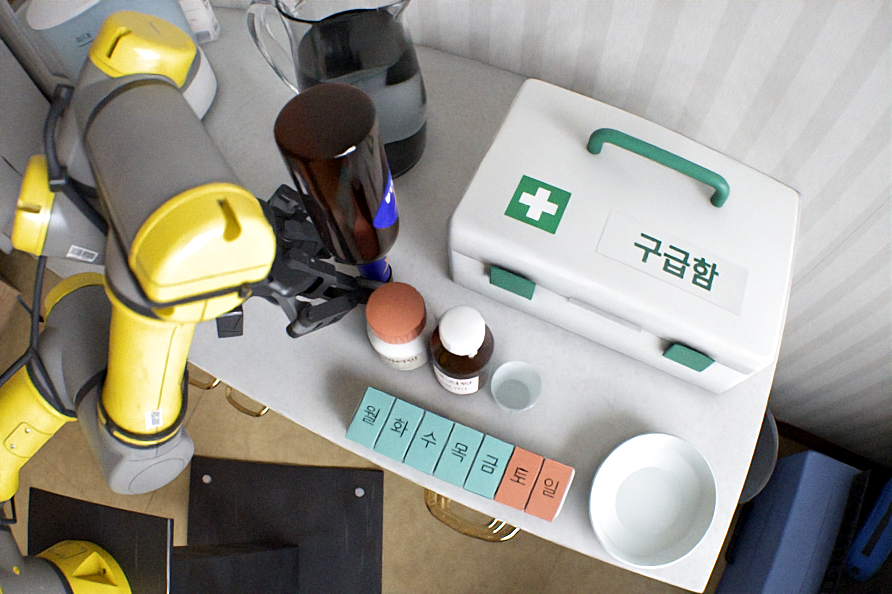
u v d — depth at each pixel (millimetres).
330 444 1198
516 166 425
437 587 1078
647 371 464
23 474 1162
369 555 1095
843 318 676
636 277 388
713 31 419
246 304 499
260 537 1109
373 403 437
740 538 1053
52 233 264
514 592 1068
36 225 254
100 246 290
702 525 395
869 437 945
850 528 859
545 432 449
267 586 887
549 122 440
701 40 436
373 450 448
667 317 377
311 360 478
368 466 1179
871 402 824
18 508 1125
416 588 1078
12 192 1296
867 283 584
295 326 391
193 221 190
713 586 1041
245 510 1132
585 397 458
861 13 306
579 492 430
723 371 404
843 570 827
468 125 565
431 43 608
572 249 397
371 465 1179
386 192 347
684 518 408
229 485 1153
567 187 416
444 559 1100
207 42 643
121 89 221
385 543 1116
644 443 425
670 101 526
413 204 531
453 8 542
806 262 626
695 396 454
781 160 509
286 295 390
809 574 836
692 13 414
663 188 415
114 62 221
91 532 476
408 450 423
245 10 669
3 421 332
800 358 835
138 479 321
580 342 476
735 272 387
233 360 479
